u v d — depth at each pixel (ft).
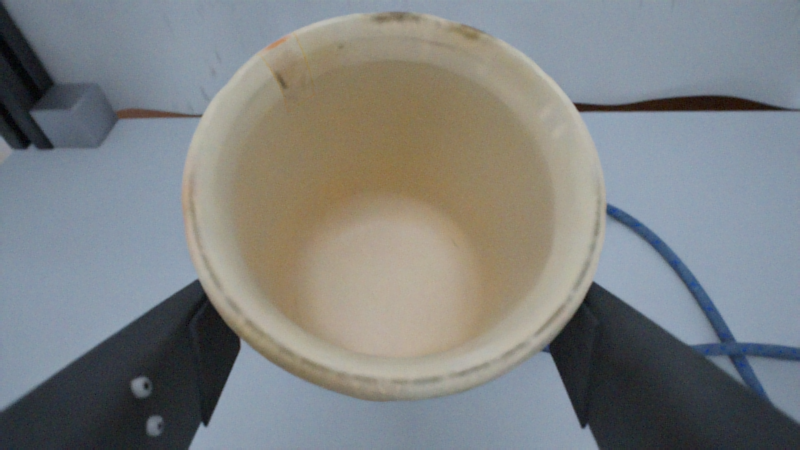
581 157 0.371
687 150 1.103
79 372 0.255
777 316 0.840
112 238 1.155
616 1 1.059
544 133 0.395
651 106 1.889
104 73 1.409
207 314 0.338
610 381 0.301
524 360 0.321
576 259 0.344
